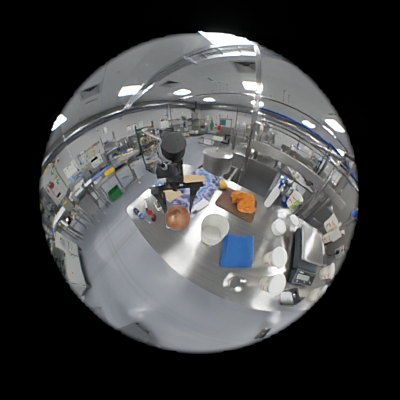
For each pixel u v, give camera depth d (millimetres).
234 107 4152
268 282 174
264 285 181
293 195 361
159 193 248
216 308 469
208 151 951
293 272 173
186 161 2870
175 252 376
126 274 674
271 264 236
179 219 221
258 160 1238
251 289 210
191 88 1920
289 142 3301
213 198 624
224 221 320
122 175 2513
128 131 2712
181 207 248
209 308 476
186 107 4451
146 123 3230
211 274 298
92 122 950
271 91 896
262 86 875
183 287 709
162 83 1199
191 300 572
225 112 4788
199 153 3360
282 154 672
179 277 811
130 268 766
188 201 605
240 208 548
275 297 126
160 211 546
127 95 1130
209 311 440
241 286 220
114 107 1432
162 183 713
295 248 275
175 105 3775
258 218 497
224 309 443
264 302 130
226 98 2976
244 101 2791
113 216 1367
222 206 571
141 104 2325
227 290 231
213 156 866
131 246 1027
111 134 2083
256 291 194
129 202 1669
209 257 361
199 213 542
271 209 537
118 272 647
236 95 2233
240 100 2806
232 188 694
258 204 577
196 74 950
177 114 4338
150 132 3128
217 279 278
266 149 780
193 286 727
